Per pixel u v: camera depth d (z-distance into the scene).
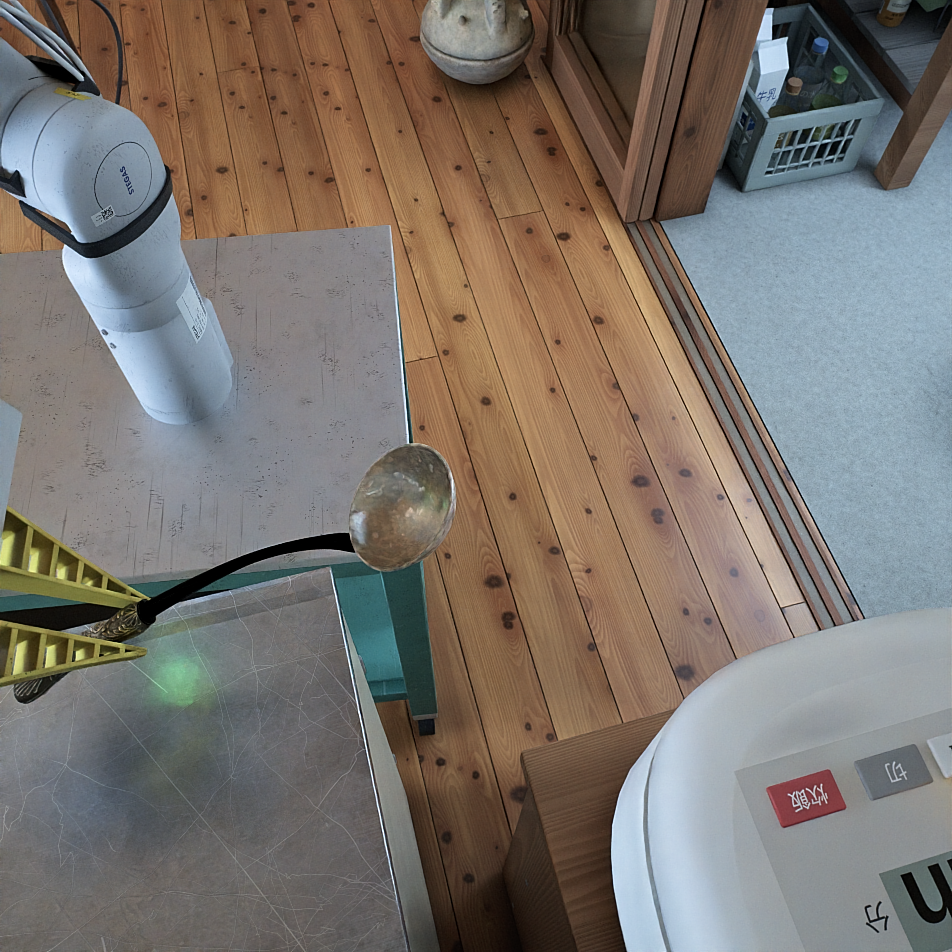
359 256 0.971
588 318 1.780
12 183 0.602
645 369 1.716
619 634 1.442
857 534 1.538
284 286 0.948
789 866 0.384
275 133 2.065
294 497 0.818
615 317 1.782
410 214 1.924
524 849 0.848
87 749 0.566
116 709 0.579
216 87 2.137
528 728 1.364
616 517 1.551
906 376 1.712
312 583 0.623
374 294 0.943
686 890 0.388
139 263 0.678
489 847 1.277
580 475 1.594
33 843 0.537
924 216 1.934
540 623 1.451
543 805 0.607
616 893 0.536
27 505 0.811
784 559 1.513
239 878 0.528
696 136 1.735
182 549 0.790
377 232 0.990
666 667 1.415
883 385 1.701
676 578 1.493
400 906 0.534
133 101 2.108
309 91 2.132
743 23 1.538
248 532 0.799
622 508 1.560
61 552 0.479
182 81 2.147
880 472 1.602
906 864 0.385
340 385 0.882
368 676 1.181
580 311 1.789
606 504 1.564
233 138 2.044
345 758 0.564
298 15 2.286
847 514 1.558
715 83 1.635
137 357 0.765
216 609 0.612
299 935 0.513
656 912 0.438
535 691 1.393
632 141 1.763
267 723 0.575
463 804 1.307
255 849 0.536
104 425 0.856
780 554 1.517
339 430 0.855
